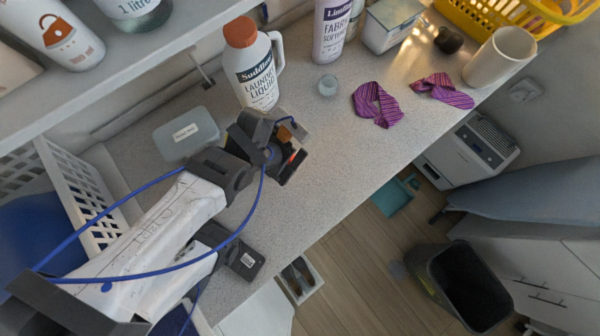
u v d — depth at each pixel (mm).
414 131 685
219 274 583
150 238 241
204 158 326
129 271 219
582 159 882
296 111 709
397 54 763
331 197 633
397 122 694
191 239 451
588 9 566
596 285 799
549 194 842
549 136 1036
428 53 763
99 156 676
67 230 528
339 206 626
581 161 877
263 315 880
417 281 1339
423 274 1161
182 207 271
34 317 184
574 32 780
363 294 1366
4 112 268
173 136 633
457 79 733
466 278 1229
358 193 635
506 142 1115
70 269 491
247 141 358
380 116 698
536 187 921
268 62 542
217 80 744
